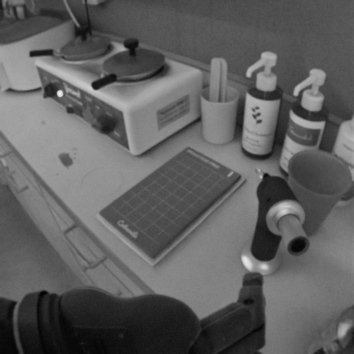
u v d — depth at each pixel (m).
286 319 0.342
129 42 0.527
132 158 0.565
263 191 0.327
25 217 1.608
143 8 0.655
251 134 0.511
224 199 0.480
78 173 0.545
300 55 0.459
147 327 0.163
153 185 0.494
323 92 0.465
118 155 0.574
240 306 0.185
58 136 0.631
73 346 0.176
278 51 0.485
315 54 0.438
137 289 0.496
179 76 0.546
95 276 0.786
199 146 0.579
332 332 0.262
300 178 0.418
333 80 0.439
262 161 0.541
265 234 0.346
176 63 0.587
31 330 0.158
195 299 0.371
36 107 0.728
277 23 0.455
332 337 0.258
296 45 0.454
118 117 0.513
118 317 0.168
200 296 0.373
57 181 0.533
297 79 0.488
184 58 0.642
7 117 0.709
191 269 0.401
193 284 0.385
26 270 1.371
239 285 0.380
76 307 0.175
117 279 0.579
